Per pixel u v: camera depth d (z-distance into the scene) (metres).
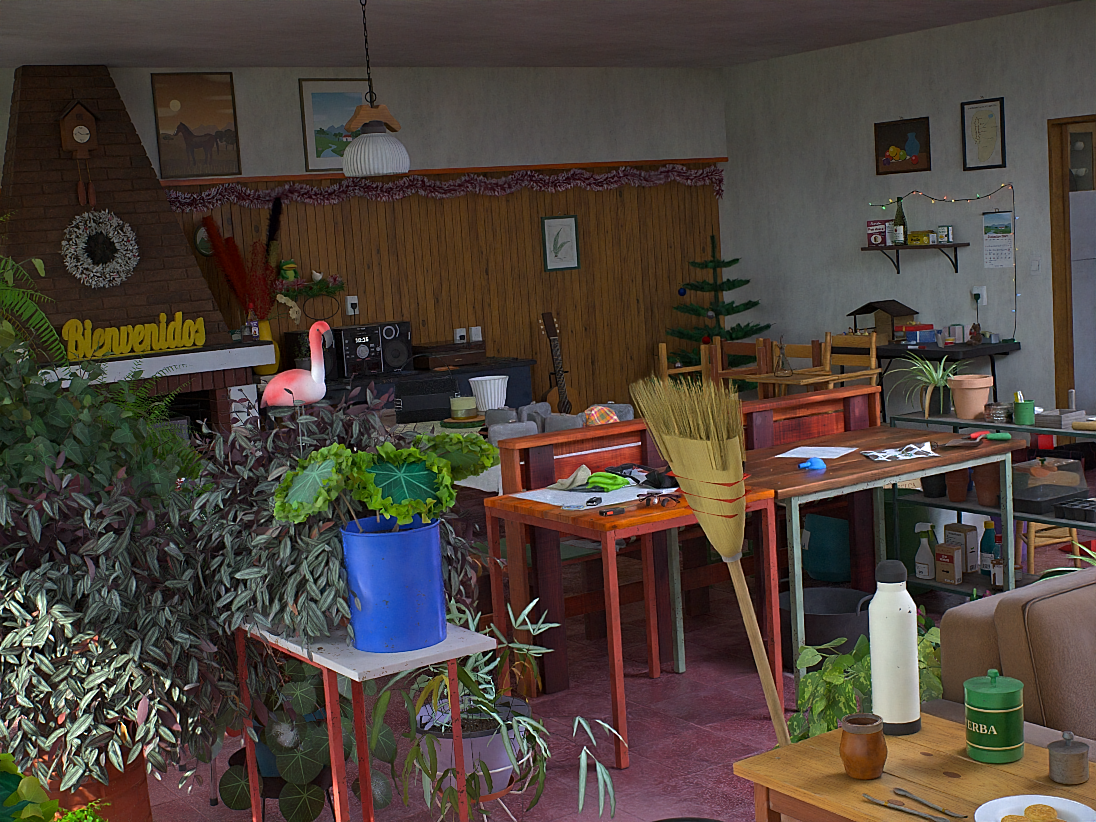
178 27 7.283
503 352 10.381
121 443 3.868
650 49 9.637
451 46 8.784
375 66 9.534
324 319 9.603
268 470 3.375
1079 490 5.763
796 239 10.723
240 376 8.679
